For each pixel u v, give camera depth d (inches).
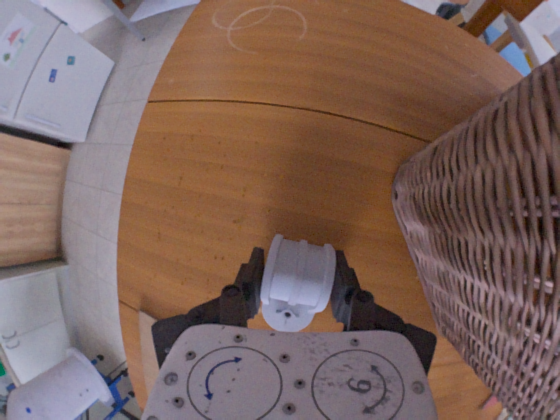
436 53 5.62
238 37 6.40
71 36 19.82
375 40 5.90
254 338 2.70
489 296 2.19
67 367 5.95
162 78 6.71
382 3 5.78
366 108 6.00
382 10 5.80
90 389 6.22
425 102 5.77
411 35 5.71
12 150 19.58
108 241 39.82
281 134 6.27
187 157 6.56
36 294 27.46
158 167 6.68
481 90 5.40
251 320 6.39
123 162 39.22
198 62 6.55
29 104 17.81
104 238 39.98
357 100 6.03
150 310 6.78
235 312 3.50
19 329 18.00
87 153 40.84
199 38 6.56
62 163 38.57
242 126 6.38
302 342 2.63
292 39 6.21
